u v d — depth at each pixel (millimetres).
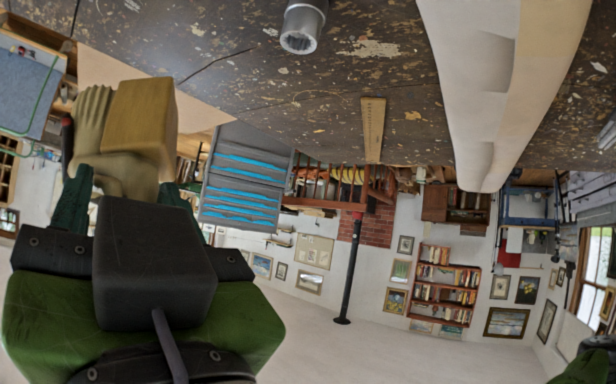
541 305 2496
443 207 3470
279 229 5355
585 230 1843
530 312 2575
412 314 3588
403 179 1757
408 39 180
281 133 489
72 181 84
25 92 901
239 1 160
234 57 243
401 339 3267
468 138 277
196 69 271
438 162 506
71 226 65
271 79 285
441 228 3792
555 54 96
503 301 2903
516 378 1662
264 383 1882
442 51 148
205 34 203
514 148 263
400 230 4171
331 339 3165
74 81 1430
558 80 119
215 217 1618
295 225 5399
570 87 152
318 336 3222
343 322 3830
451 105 221
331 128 423
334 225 4895
